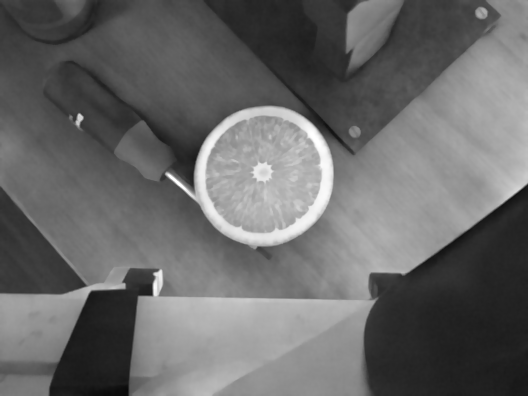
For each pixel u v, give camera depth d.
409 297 0.058
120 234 0.421
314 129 0.389
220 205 0.389
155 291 0.208
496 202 0.426
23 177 0.427
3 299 0.164
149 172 0.409
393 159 0.431
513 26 0.448
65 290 1.308
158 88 0.439
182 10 0.448
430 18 0.442
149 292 0.204
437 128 0.435
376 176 0.429
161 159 0.407
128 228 0.422
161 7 0.449
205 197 0.391
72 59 0.442
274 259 0.419
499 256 0.056
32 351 0.140
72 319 0.155
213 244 0.420
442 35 0.440
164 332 0.149
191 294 0.415
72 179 0.427
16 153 0.430
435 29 0.441
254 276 0.417
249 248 0.420
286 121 0.392
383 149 0.432
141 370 0.136
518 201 0.059
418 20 0.442
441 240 0.421
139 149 0.408
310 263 0.418
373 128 0.428
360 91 0.433
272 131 0.392
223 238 0.421
